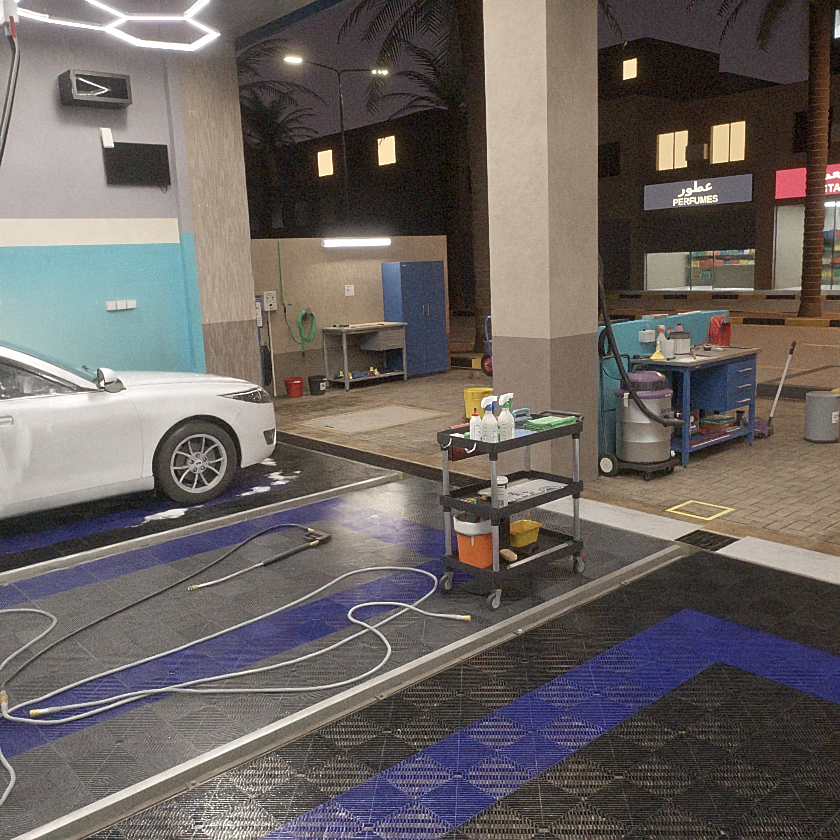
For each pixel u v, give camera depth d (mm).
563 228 6183
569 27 5968
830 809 2702
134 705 3544
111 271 9053
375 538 5545
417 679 3673
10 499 5640
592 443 6724
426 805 2807
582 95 6145
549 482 4800
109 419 5976
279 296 11833
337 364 12627
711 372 7410
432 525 5767
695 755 3018
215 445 6549
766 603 4282
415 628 4164
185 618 4415
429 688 3572
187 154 9350
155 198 9273
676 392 7855
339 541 5519
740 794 2794
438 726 3296
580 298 6408
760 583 4526
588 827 2672
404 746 3161
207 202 9572
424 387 12164
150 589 4833
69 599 4734
